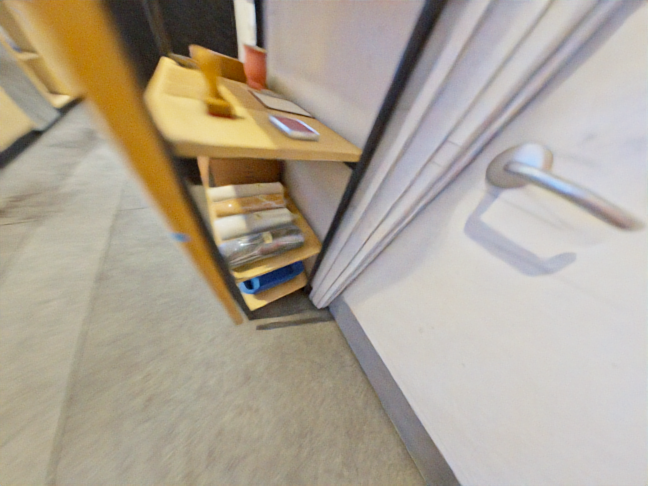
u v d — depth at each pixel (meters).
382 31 0.261
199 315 0.764
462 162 0.244
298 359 0.753
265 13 0.565
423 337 0.429
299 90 0.513
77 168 1.166
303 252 0.585
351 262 0.519
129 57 0.108
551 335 0.230
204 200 1.300
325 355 0.794
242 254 0.430
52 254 0.758
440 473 0.507
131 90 0.100
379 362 0.644
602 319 0.189
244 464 0.515
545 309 0.229
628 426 0.189
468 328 0.327
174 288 0.812
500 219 0.246
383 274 0.496
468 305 0.316
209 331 0.733
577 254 0.194
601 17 0.133
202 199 1.301
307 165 0.600
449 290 0.340
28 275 0.678
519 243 0.235
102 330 0.634
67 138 1.365
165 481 0.455
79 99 1.893
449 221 0.306
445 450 0.465
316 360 0.770
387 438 0.649
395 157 0.283
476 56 0.176
